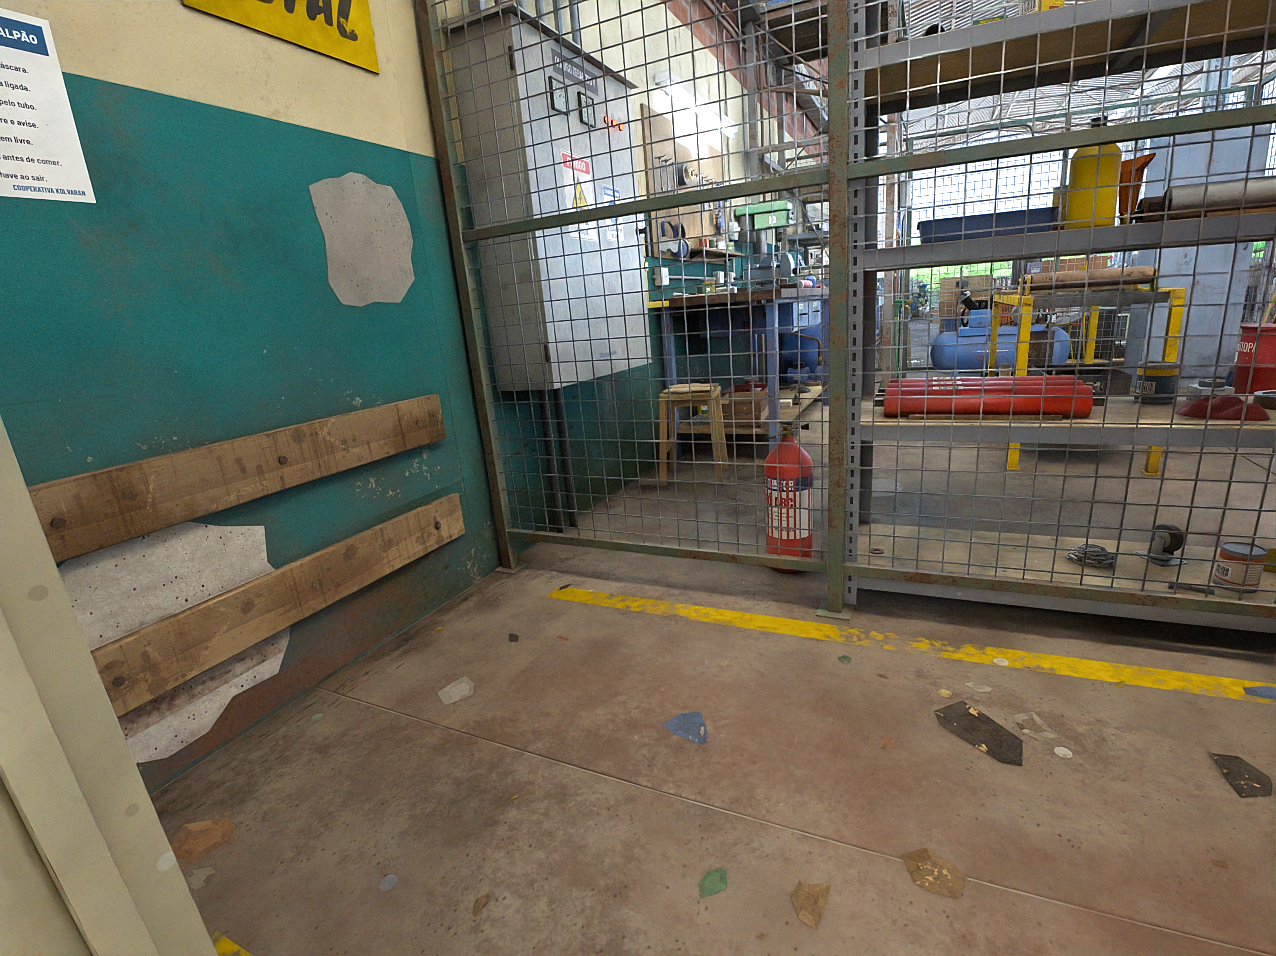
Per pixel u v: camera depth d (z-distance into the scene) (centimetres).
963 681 131.4
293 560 143.3
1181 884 82.0
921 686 131.1
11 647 32.6
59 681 35.6
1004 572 158.0
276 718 138.9
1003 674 132.4
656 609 175.9
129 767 39.2
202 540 124.1
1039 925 79.1
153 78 110.7
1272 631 127.1
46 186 97.5
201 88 118.6
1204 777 99.4
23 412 97.0
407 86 166.1
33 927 34.5
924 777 106.3
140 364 112.3
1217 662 128.5
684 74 345.1
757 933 82.1
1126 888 82.5
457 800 110.5
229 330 127.0
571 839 100.1
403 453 172.7
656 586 190.5
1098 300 247.0
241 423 130.5
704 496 276.0
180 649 118.7
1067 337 459.2
